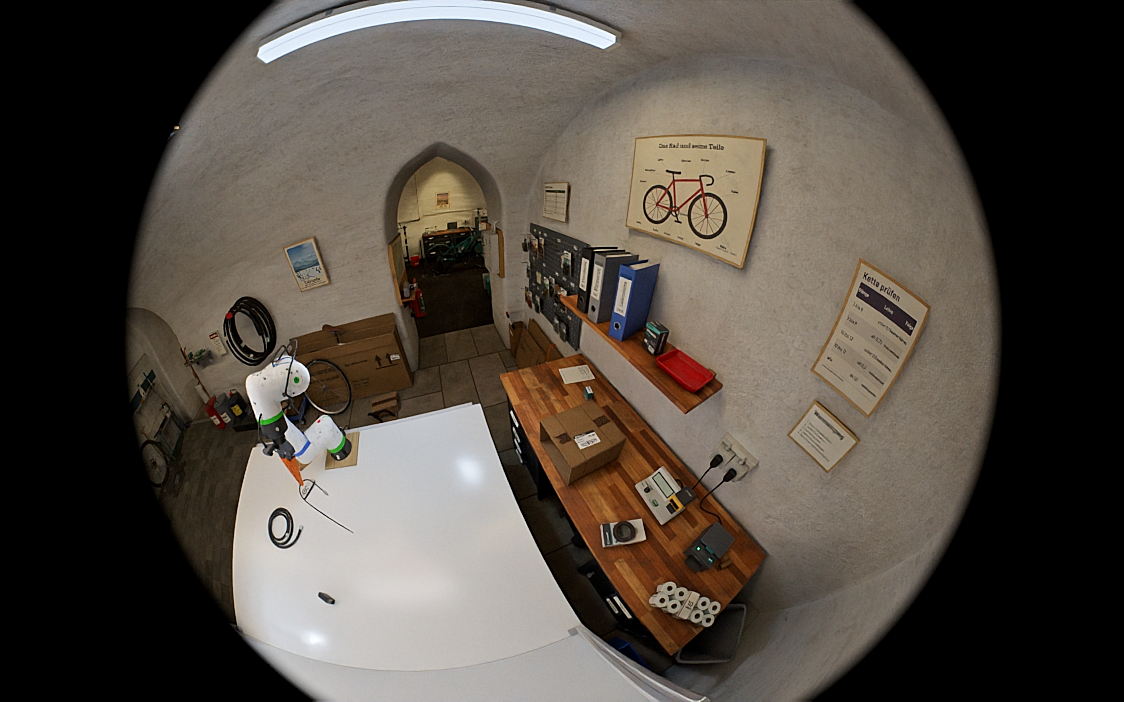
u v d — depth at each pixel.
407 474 0.950
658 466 1.061
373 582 0.453
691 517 0.814
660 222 0.945
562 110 1.178
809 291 0.495
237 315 1.059
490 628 0.438
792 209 0.476
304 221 1.168
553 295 1.993
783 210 0.505
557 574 1.125
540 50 0.595
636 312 1.028
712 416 0.928
